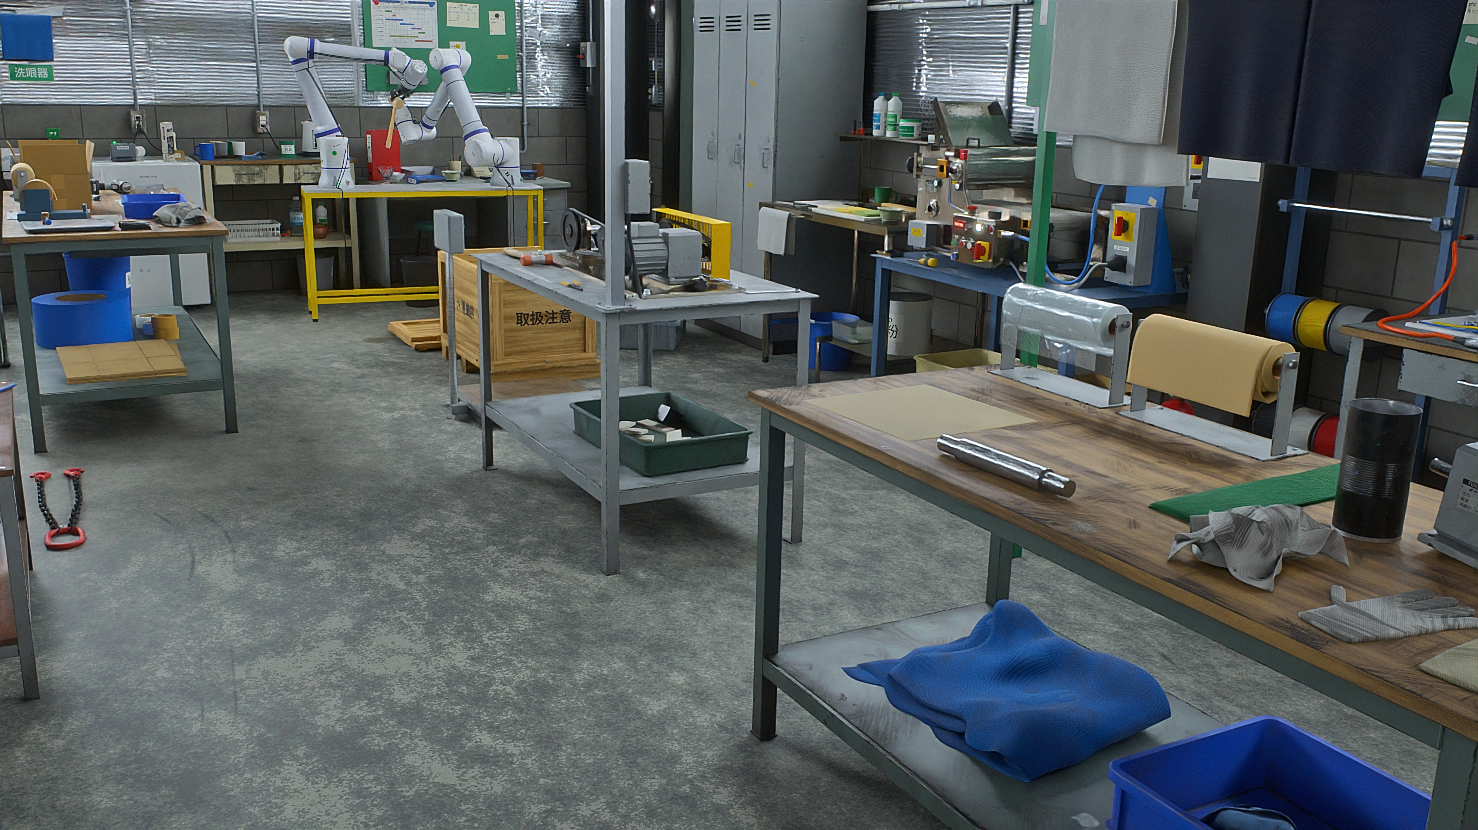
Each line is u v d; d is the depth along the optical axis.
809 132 6.775
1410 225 4.268
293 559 3.988
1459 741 1.462
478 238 9.150
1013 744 2.422
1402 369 3.493
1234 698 3.228
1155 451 2.425
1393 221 4.320
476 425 5.508
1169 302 4.771
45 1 7.642
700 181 7.455
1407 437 1.929
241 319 7.630
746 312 3.936
